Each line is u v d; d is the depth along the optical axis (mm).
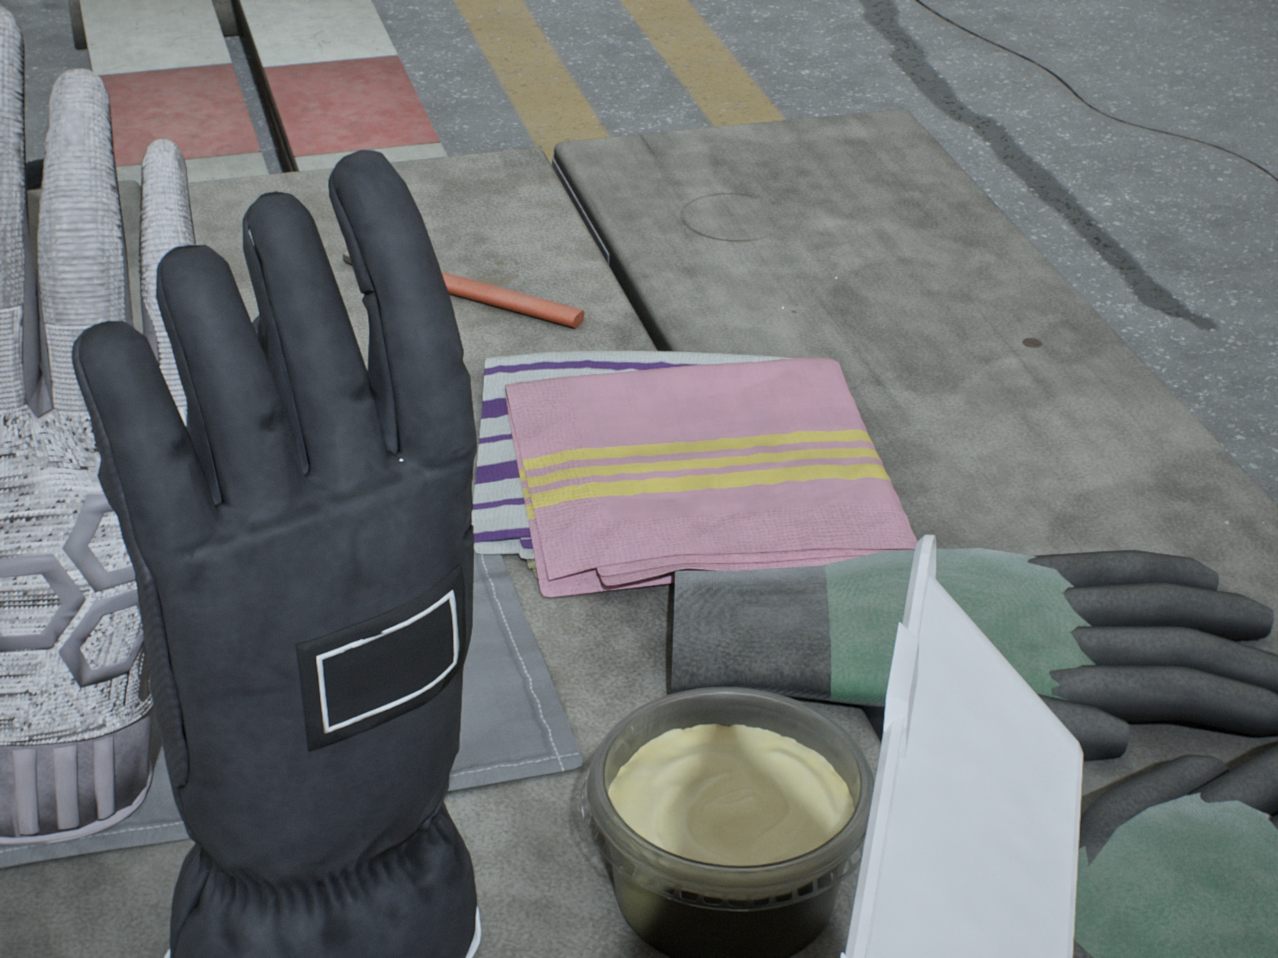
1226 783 740
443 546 579
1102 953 672
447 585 584
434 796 626
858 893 357
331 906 624
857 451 934
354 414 556
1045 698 781
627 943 703
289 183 1173
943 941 369
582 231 1134
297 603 553
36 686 692
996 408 992
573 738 785
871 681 791
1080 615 825
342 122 2750
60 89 653
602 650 833
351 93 2829
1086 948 675
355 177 560
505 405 972
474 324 1047
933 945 367
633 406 961
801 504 898
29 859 724
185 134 2708
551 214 1150
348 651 566
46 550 672
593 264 1103
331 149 2681
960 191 1186
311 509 553
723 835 694
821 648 804
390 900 634
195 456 541
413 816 619
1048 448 964
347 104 2799
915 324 1057
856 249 1123
